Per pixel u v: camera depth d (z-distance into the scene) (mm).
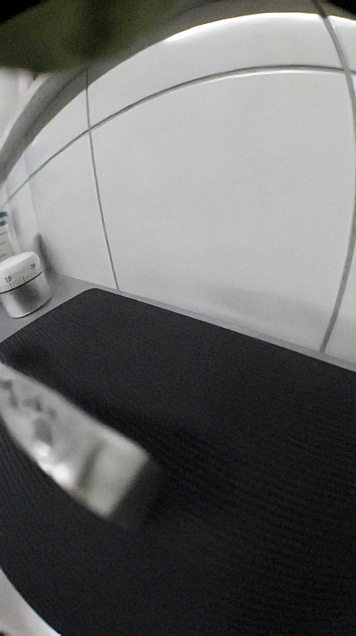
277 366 113
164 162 119
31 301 195
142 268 188
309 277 108
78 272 268
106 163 144
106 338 147
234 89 66
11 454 73
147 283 194
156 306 178
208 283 154
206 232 133
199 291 163
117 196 158
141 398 104
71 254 256
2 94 218
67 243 248
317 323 119
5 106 263
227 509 58
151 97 91
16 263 171
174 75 72
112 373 119
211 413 94
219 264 141
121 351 135
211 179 110
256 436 82
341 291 101
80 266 256
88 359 131
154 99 90
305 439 76
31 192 246
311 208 88
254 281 132
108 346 140
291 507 54
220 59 54
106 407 100
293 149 75
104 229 192
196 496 64
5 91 218
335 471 61
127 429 90
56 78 83
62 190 197
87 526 52
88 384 113
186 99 82
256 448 77
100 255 216
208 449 80
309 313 119
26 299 190
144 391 108
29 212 282
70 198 196
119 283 221
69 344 145
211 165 104
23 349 144
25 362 131
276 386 102
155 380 113
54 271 323
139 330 152
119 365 125
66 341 148
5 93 224
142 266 186
